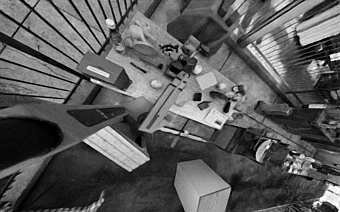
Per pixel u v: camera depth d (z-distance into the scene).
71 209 0.822
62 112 0.121
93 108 0.202
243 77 2.105
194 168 1.749
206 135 2.039
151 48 0.582
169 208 2.061
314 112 1.978
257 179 3.335
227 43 1.757
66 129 0.106
